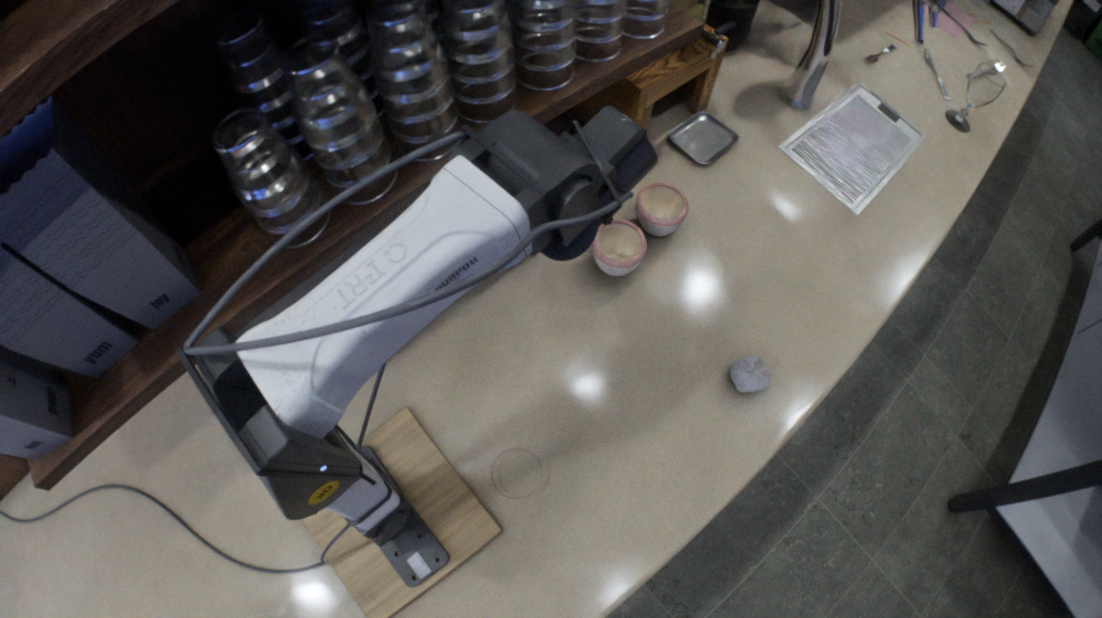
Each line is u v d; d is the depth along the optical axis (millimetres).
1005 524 1216
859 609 1340
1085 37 2885
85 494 669
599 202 381
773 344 765
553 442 713
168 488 681
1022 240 1911
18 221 272
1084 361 1403
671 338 774
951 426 1572
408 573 621
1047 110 2344
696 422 719
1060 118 2323
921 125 973
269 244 498
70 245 322
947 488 1479
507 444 713
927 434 1567
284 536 657
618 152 367
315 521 658
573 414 729
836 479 1527
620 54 604
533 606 621
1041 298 1779
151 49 445
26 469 669
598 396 739
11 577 591
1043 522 1179
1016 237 1918
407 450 701
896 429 1583
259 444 244
